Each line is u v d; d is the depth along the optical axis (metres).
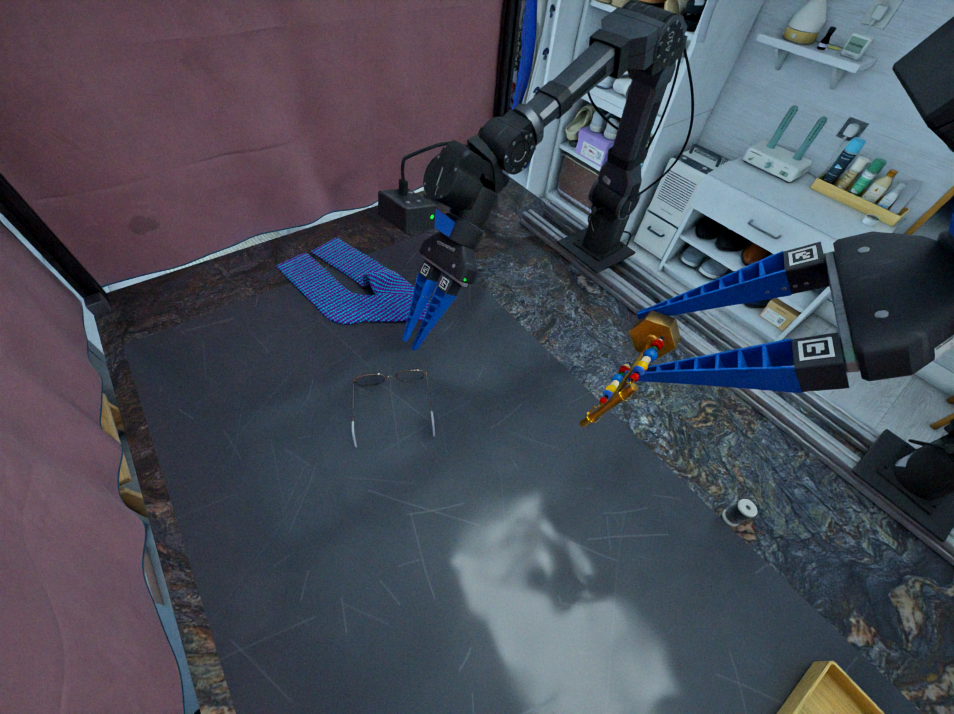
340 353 0.754
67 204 0.700
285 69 0.761
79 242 0.749
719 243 2.000
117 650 0.388
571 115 2.281
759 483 0.651
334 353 0.753
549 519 0.596
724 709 0.477
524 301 0.867
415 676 0.478
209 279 0.850
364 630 0.502
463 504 0.601
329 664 0.480
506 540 0.575
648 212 2.227
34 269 0.686
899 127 1.603
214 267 0.873
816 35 1.596
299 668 0.476
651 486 0.636
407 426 0.673
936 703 0.493
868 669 0.509
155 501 0.579
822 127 1.706
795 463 0.676
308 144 0.875
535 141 0.560
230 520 0.569
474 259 0.602
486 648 0.498
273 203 0.906
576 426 0.692
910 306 0.223
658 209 2.175
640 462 0.659
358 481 0.613
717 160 2.013
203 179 0.799
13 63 0.561
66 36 0.576
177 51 0.660
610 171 0.792
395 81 0.874
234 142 0.789
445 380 0.732
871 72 1.595
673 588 0.551
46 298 0.667
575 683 0.483
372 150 0.960
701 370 0.285
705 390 0.755
